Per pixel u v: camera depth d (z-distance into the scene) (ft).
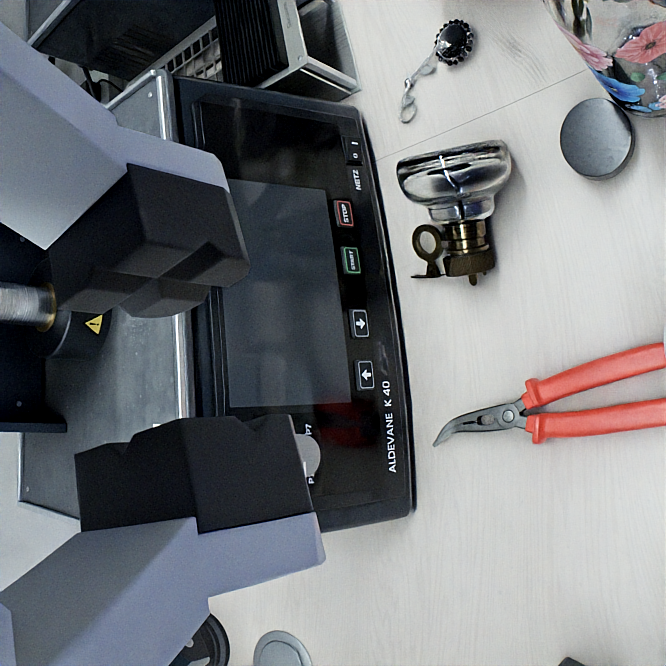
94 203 0.213
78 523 1.564
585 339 1.063
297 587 1.646
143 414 1.434
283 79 1.767
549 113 1.223
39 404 1.875
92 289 0.211
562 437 1.026
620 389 0.954
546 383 1.088
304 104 1.694
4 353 1.873
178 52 2.271
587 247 1.096
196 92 1.620
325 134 1.648
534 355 1.179
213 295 1.408
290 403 1.349
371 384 1.400
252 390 1.341
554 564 0.977
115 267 0.196
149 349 1.461
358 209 1.590
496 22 1.378
